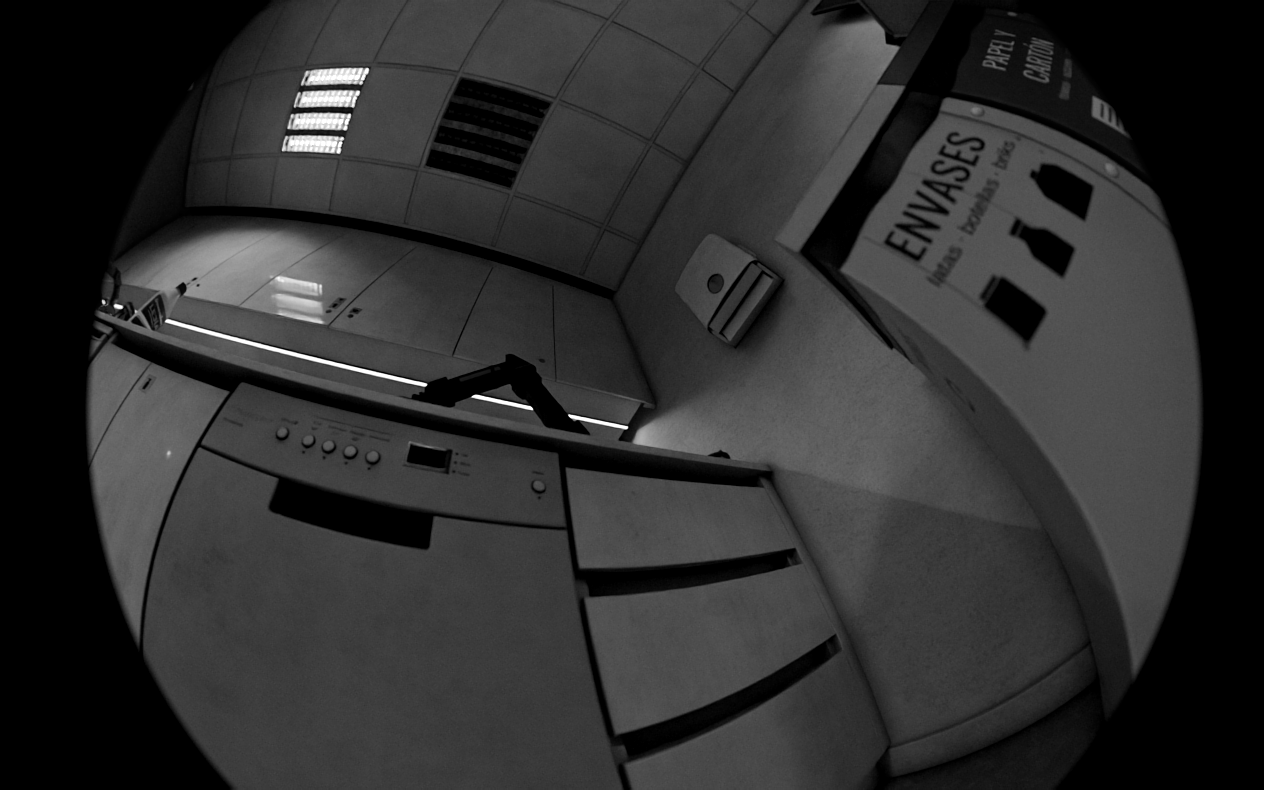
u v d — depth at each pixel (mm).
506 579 323
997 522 301
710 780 208
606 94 1168
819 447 684
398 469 338
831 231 266
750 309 870
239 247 533
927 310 180
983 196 119
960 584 328
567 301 1702
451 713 178
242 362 225
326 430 299
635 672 305
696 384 1146
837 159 249
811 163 781
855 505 573
